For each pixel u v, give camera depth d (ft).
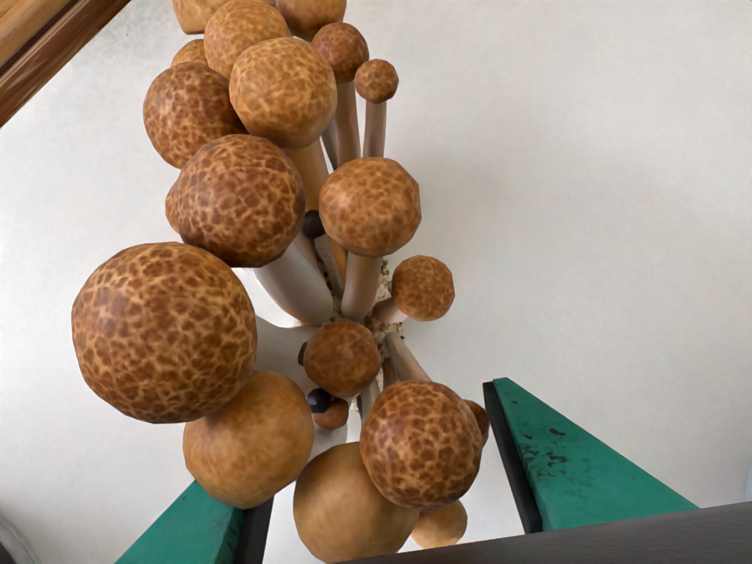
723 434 0.426
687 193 0.472
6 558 0.428
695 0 0.513
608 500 0.210
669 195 0.473
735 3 0.508
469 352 0.459
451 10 0.536
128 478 0.463
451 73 0.521
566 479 0.225
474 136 0.503
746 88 0.488
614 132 0.491
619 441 0.432
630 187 0.478
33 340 0.500
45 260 0.517
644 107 0.494
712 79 0.494
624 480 0.218
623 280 0.460
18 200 0.535
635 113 0.493
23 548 0.448
